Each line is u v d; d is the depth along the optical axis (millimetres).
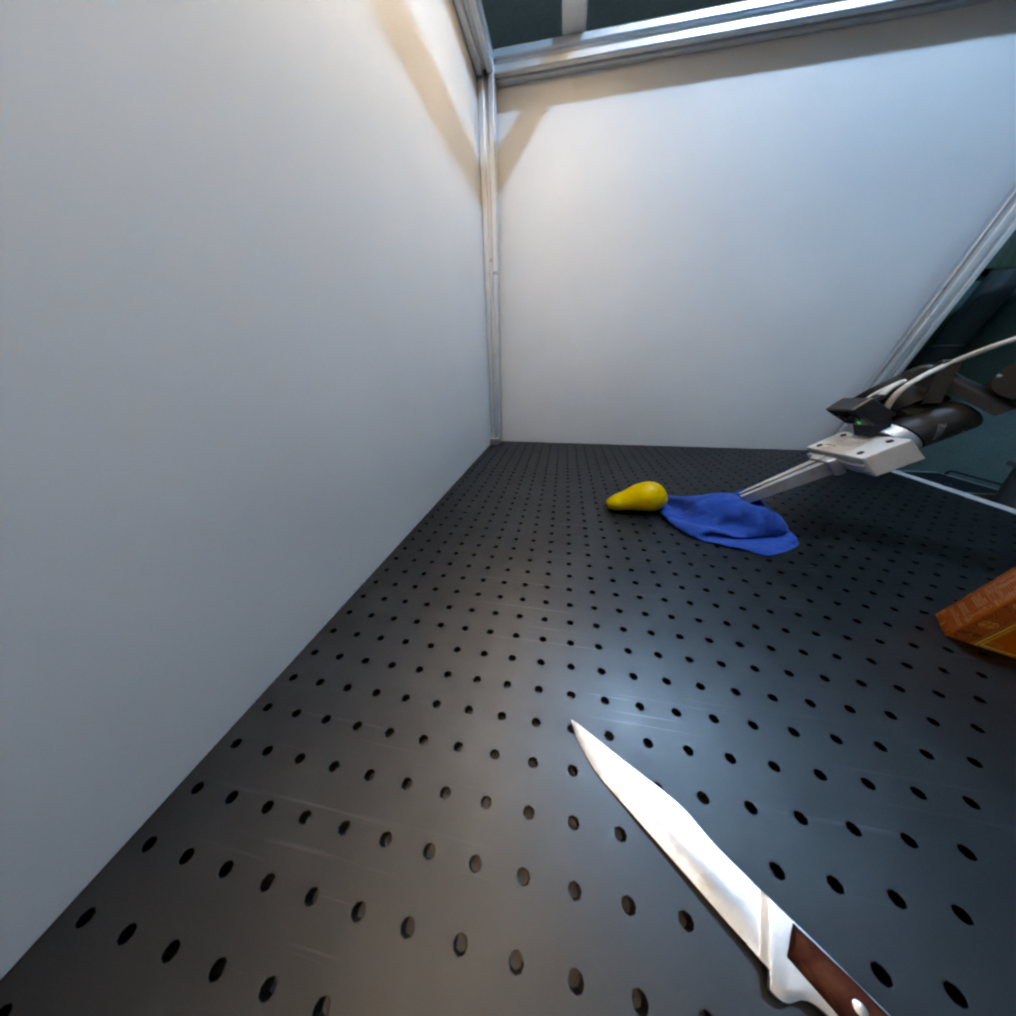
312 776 186
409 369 400
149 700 164
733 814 168
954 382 328
